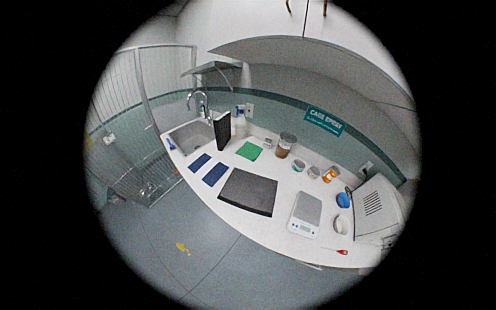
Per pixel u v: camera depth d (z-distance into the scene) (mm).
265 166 501
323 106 350
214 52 215
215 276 324
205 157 482
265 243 217
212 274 336
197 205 949
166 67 652
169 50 481
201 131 953
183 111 792
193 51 443
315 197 343
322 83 286
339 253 124
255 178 424
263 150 605
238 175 424
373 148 237
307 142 519
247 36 122
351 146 340
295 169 489
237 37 131
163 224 591
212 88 680
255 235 240
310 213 285
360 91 163
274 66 358
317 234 226
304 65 241
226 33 127
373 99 126
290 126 531
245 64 421
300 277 310
